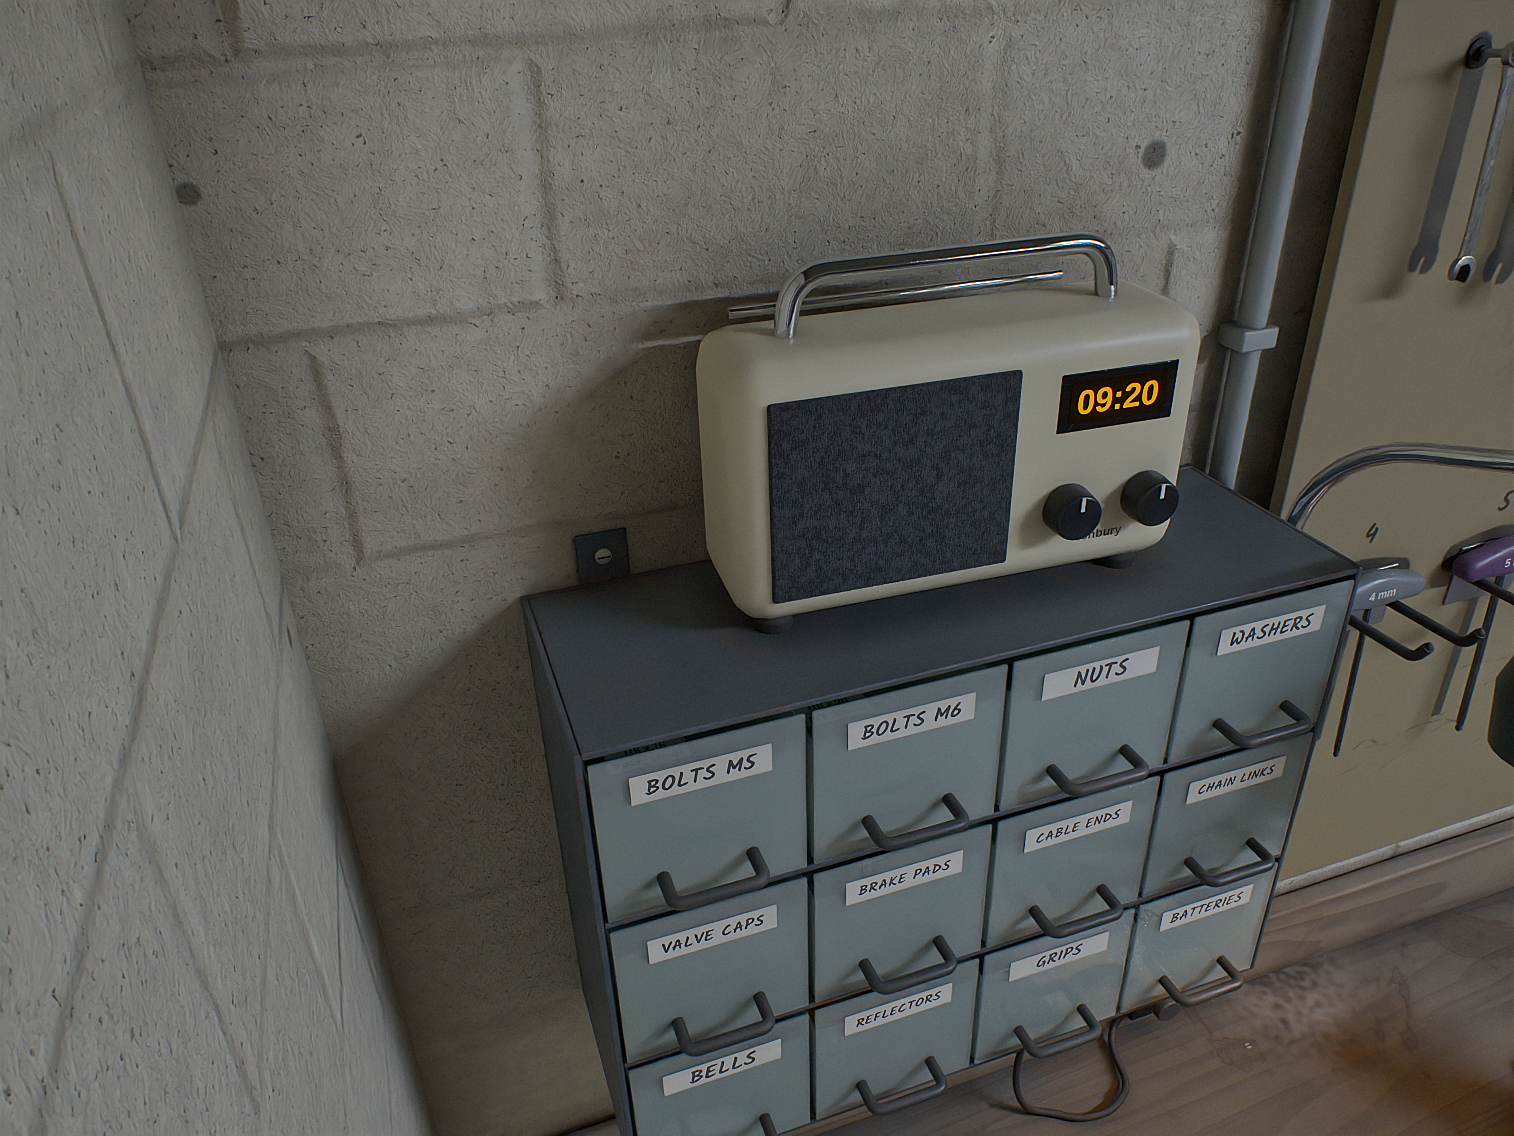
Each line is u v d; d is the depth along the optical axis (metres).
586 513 0.631
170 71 0.471
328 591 0.601
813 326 0.558
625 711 0.542
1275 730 0.643
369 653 0.626
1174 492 0.590
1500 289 0.746
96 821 0.232
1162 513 0.595
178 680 0.324
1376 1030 1.017
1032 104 0.608
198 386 0.453
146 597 0.307
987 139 0.608
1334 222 0.686
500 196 0.538
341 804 0.644
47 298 0.271
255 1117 0.312
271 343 0.534
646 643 0.593
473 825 0.705
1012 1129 0.945
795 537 0.553
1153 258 0.680
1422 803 1.010
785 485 0.537
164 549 0.339
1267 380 0.756
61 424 0.262
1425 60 0.642
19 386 0.238
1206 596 0.616
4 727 0.195
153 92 0.473
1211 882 0.692
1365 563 0.829
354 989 0.550
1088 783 0.609
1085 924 0.665
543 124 0.530
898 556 0.576
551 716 0.586
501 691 0.667
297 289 0.527
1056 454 0.577
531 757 0.696
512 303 0.563
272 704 0.477
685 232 0.576
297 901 0.443
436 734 0.665
